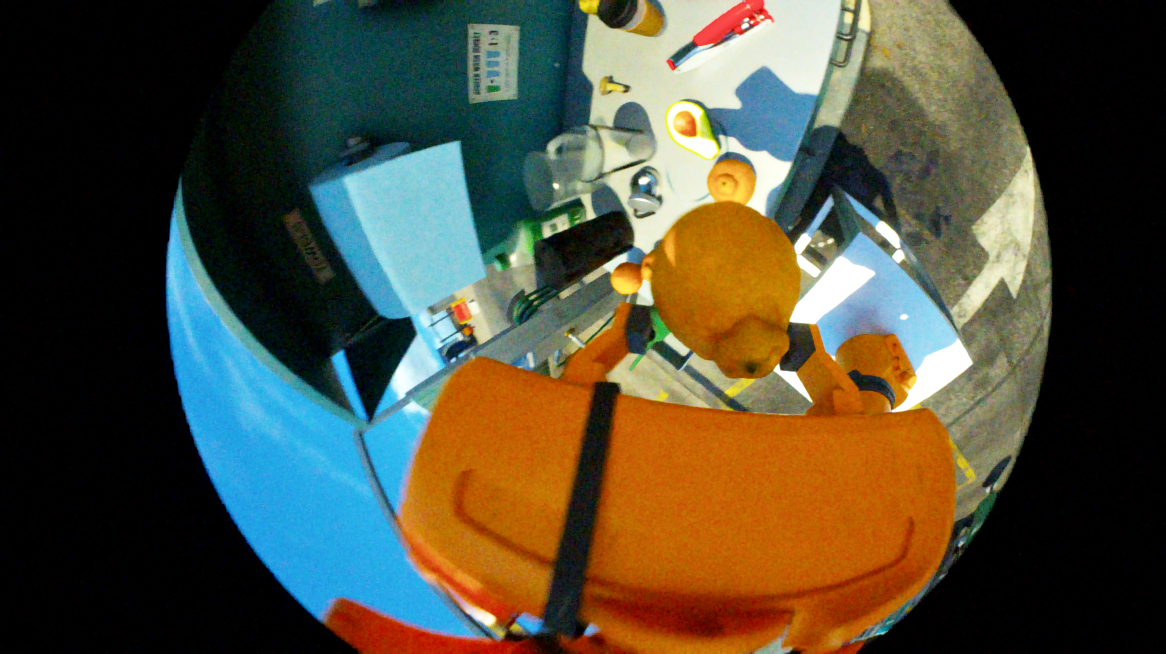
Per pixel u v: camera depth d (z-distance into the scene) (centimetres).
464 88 30.6
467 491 5.1
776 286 7.1
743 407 174.2
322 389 21.3
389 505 115.5
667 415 6.3
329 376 26.5
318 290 26.7
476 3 20.6
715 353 8.0
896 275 25.4
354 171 16.3
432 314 1675.9
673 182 40.2
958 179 28.1
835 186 66.1
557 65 39.2
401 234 24.6
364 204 19.0
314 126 15.0
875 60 34.8
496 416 6.7
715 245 7.9
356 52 13.4
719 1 18.3
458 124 34.2
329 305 29.6
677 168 38.3
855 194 70.5
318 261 25.0
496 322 772.0
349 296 32.9
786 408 142.7
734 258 7.5
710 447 5.4
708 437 5.6
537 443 6.0
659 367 231.8
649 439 5.9
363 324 37.7
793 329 8.5
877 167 57.9
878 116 47.5
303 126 13.4
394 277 26.6
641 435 6.0
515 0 24.0
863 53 32.9
